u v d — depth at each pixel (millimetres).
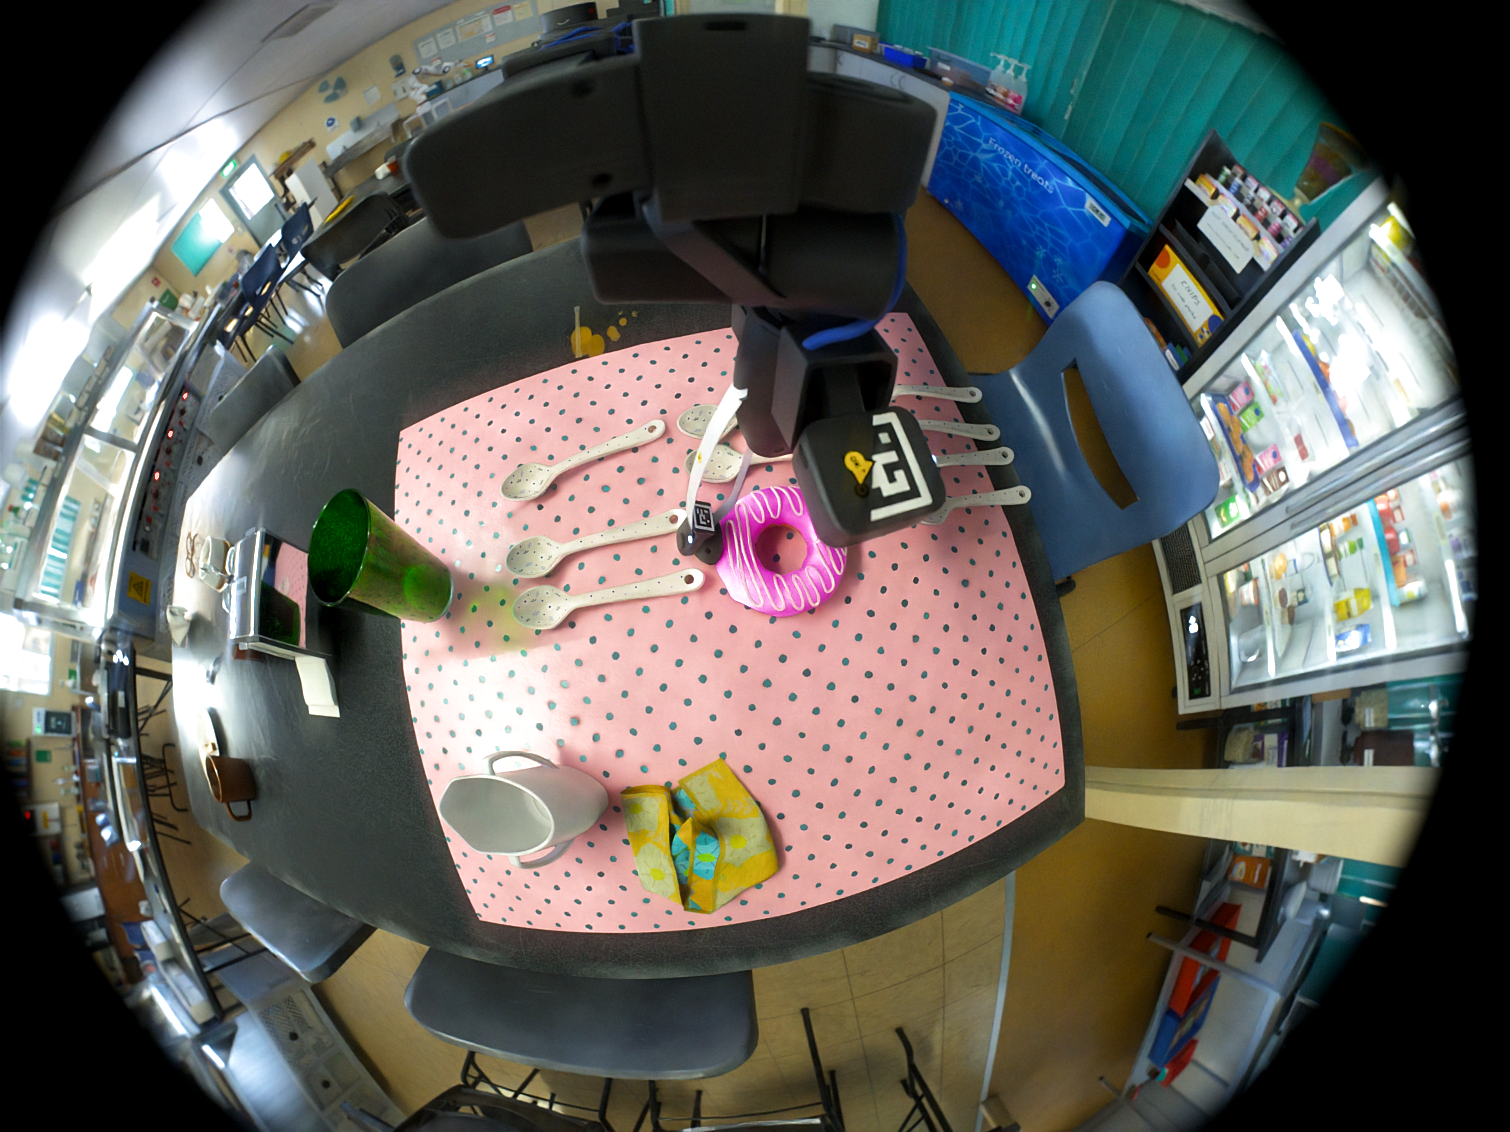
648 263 116
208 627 358
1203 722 741
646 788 330
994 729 336
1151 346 417
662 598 377
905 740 339
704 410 413
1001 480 406
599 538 379
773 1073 593
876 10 1095
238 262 1932
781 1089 541
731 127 59
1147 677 995
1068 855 835
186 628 335
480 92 2192
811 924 288
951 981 717
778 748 341
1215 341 518
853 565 382
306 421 465
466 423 435
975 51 855
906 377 440
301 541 402
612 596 364
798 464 185
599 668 362
